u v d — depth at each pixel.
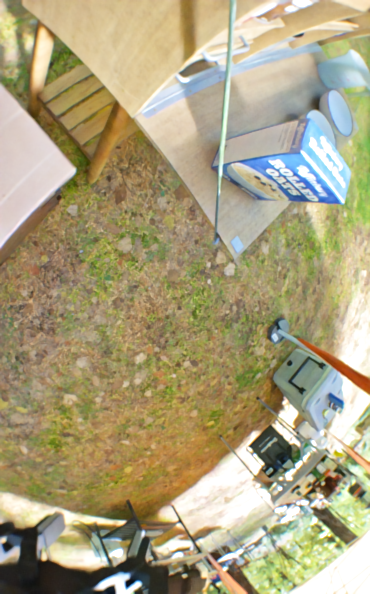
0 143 0.165
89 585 0.067
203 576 1.303
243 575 5.320
